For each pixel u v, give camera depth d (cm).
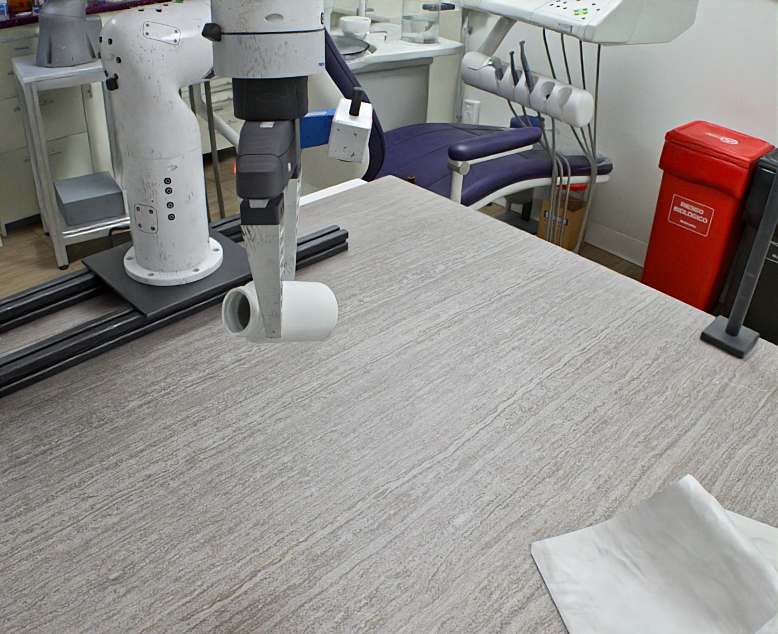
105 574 53.6
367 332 84.3
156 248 82.6
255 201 43.2
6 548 54.6
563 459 67.9
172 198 79.6
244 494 62.0
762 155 224.7
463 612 53.1
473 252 102.7
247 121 46.0
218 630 50.4
